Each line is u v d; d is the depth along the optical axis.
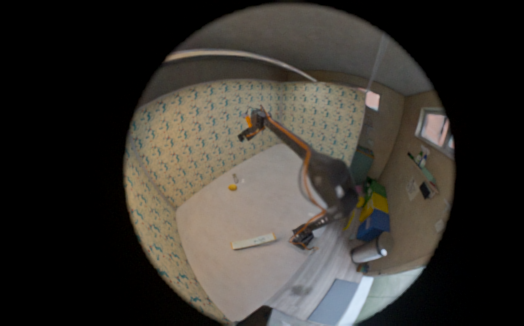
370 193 1.370
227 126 0.852
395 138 1.197
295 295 0.482
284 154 1.428
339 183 0.200
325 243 1.100
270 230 0.614
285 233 0.605
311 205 0.802
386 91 0.830
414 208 0.394
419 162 0.418
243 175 1.043
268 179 1.022
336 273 0.689
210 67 0.532
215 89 0.519
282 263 0.426
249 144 1.219
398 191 0.869
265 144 1.465
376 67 0.144
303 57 0.916
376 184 1.360
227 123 0.835
